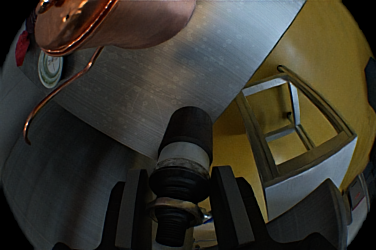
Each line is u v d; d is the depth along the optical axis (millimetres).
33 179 184
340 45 532
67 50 56
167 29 137
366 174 1540
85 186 271
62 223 172
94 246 188
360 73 565
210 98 234
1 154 187
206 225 1783
